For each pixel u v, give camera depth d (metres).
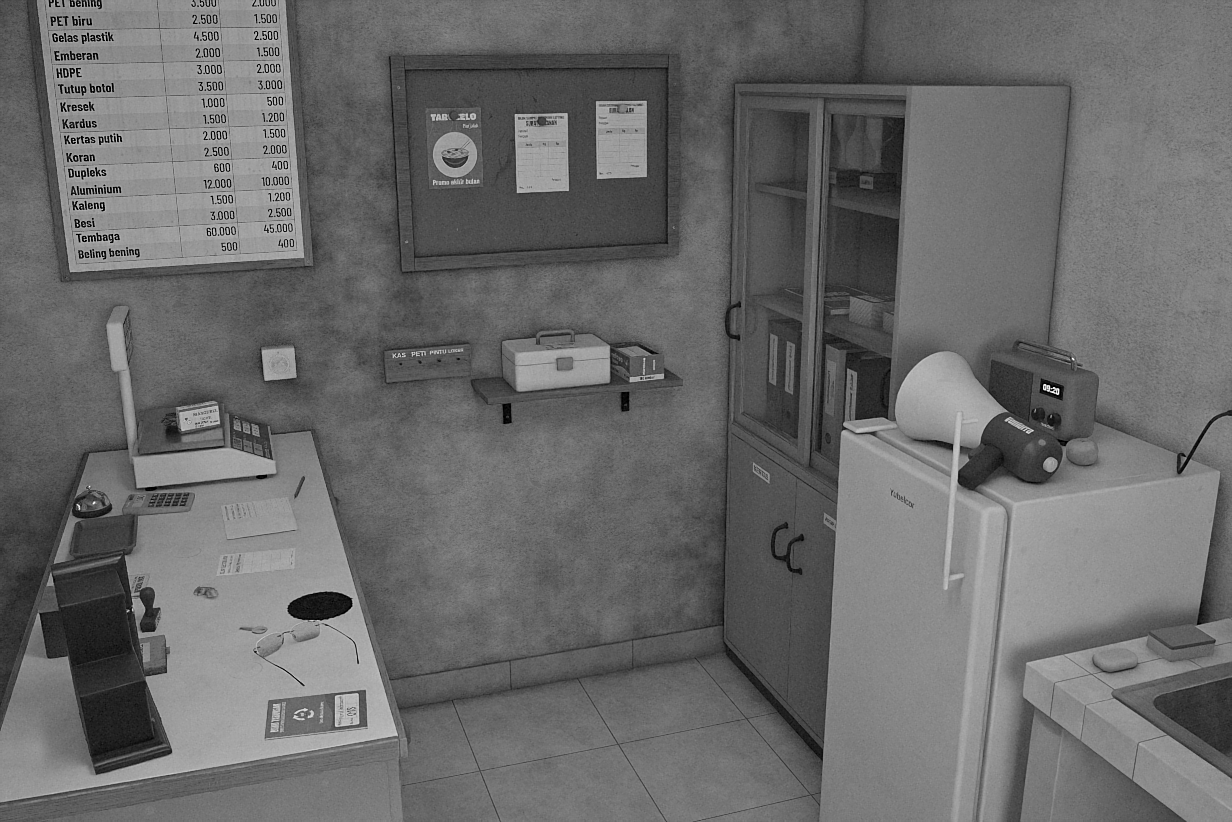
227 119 2.819
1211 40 2.144
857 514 2.440
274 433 3.074
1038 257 2.615
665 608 3.621
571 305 3.253
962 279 2.562
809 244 2.912
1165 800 1.696
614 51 3.100
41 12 2.622
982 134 2.481
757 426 3.317
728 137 3.272
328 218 2.973
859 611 2.471
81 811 1.512
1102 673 1.951
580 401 3.338
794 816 2.887
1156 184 2.319
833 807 2.672
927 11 3.011
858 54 3.335
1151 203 2.338
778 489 3.203
